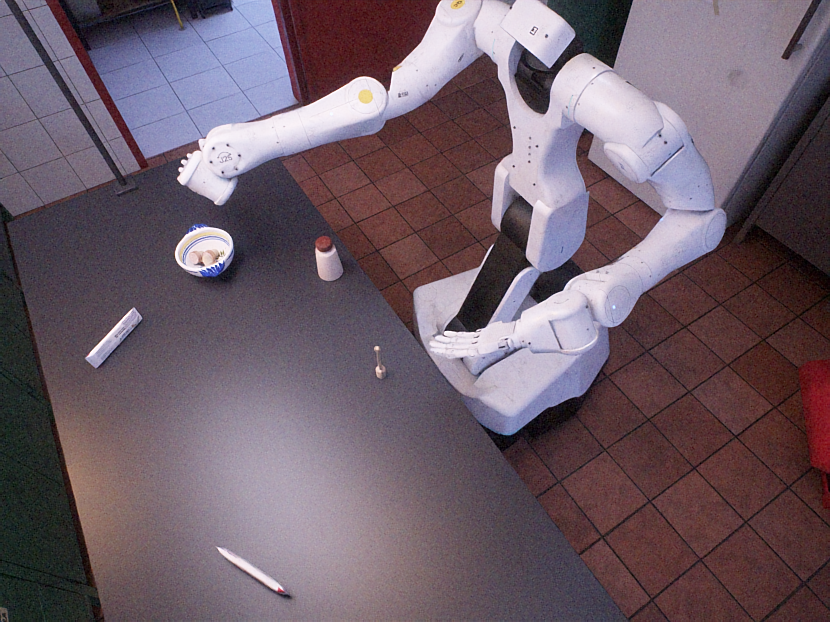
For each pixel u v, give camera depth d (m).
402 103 1.079
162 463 1.038
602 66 0.888
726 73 1.839
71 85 2.320
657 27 1.984
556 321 0.898
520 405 1.510
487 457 1.024
